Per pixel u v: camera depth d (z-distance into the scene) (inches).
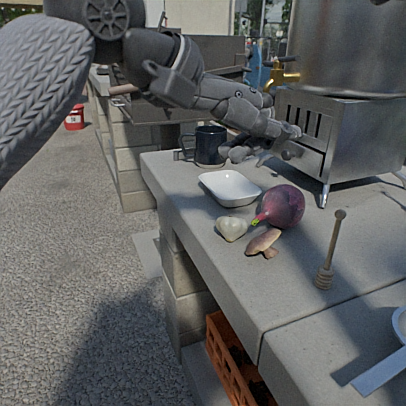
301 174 27.76
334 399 10.29
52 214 75.26
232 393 31.96
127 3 8.01
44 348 42.75
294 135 12.28
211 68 39.96
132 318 47.62
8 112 8.05
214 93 10.64
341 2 17.66
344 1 17.55
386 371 9.98
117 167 70.04
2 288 52.83
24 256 60.65
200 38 37.74
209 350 36.76
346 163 21.75
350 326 12.96
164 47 9.02
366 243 18.36
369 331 12.75
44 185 89.94
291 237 18.80
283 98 24.76
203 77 10.73
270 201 18.47
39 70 7.92
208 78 10.79
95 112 129.41
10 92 7.88
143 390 37.86
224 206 22.00
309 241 18.45
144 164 30.62
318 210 21.87
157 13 151.80
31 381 38.61
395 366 10.14
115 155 68.91
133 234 67.73
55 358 41.45
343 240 18.60
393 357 10.43
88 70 8.59
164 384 38.57
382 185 25.88
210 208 21.88
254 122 11.30
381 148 22.50
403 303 14.16
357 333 12.65
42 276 55.62
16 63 7.72
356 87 19.09
